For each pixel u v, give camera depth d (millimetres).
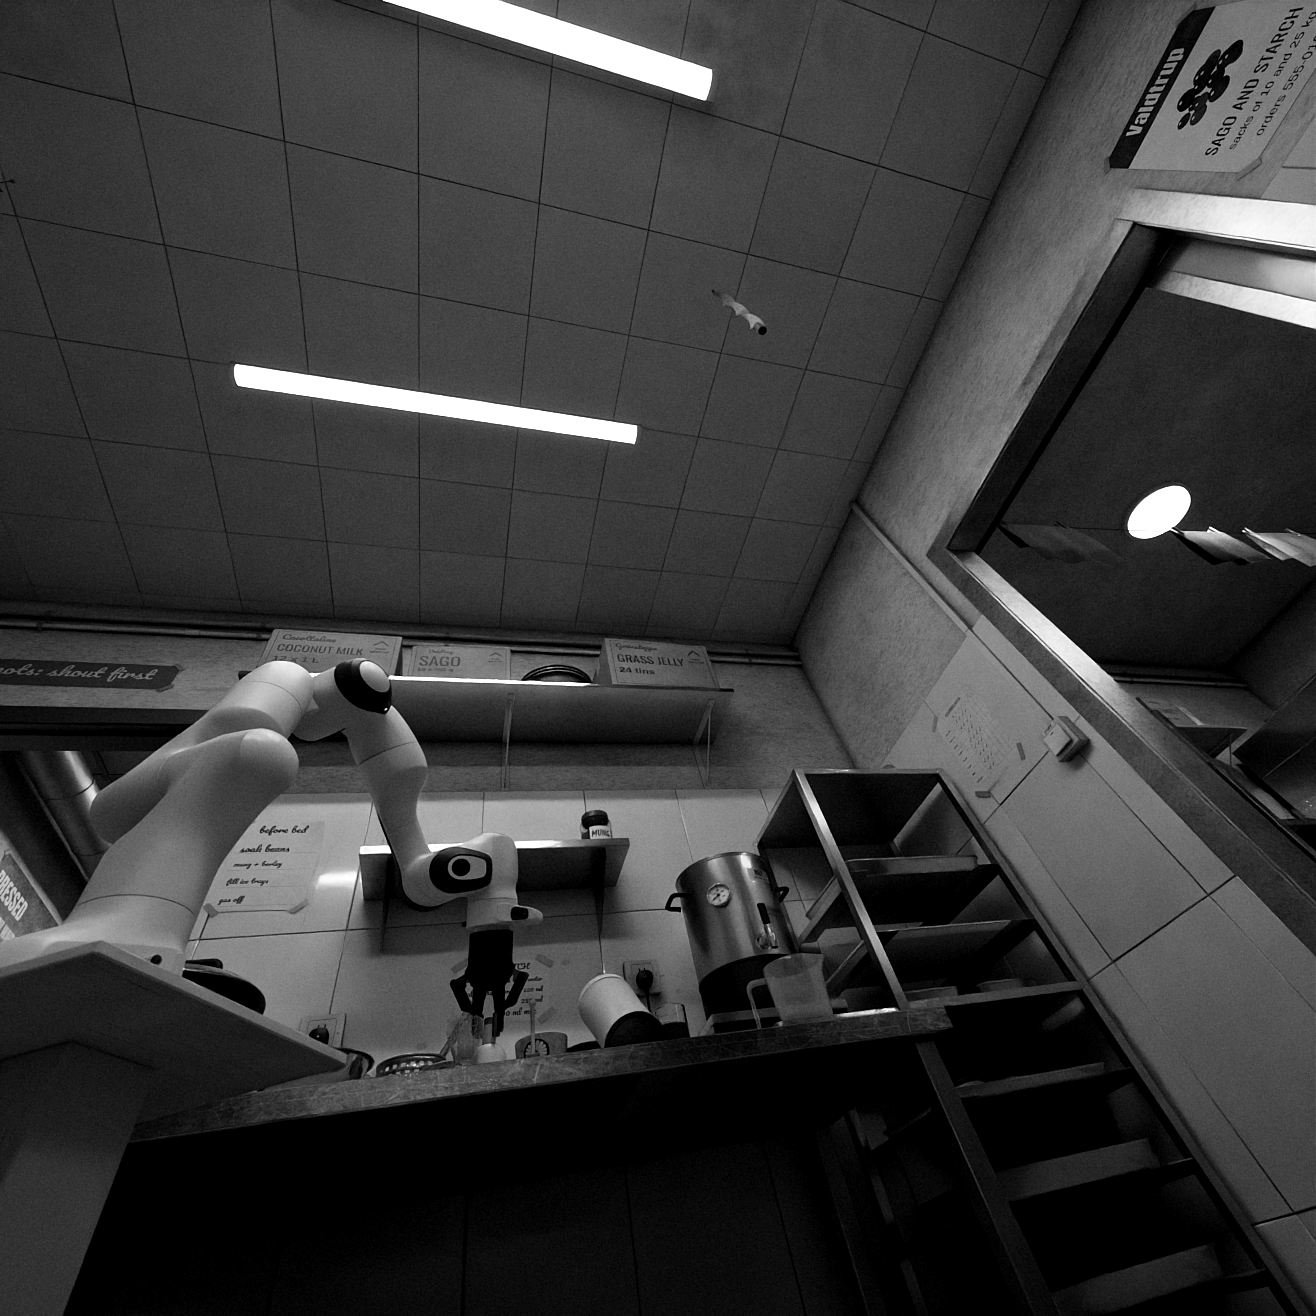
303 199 1697
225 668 2212
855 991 1768
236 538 2259
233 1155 992
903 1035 1104
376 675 1152
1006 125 1879
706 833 2087
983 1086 1295
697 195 1852
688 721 2323
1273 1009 1176
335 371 1975
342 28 1509
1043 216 1806
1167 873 1368
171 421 1981
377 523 2319
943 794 2025
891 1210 1364
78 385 1875
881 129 1830
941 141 1876
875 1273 1300
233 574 2344
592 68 1634
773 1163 1411
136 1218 1104
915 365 2306
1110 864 1489
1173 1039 1336
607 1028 1101
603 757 2263
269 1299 1099
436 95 1613
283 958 1524
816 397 2315
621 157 1762
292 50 1517
